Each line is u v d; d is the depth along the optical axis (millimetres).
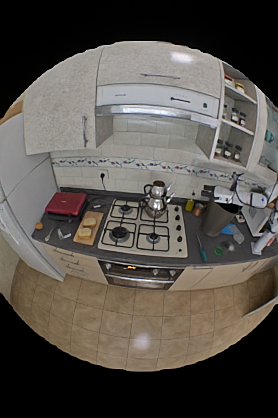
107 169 1137
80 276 1365
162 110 505
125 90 487
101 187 1263
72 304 1191
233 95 492
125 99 521
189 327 1060
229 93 492
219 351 537
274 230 662
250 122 515
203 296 1376
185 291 1453
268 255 807
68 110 534
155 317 1197
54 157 1071
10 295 784
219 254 865
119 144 990
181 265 839
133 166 1104
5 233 829
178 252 885
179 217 1094
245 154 646
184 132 883
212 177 1089
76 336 841
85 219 991
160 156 1029
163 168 1092
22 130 567
